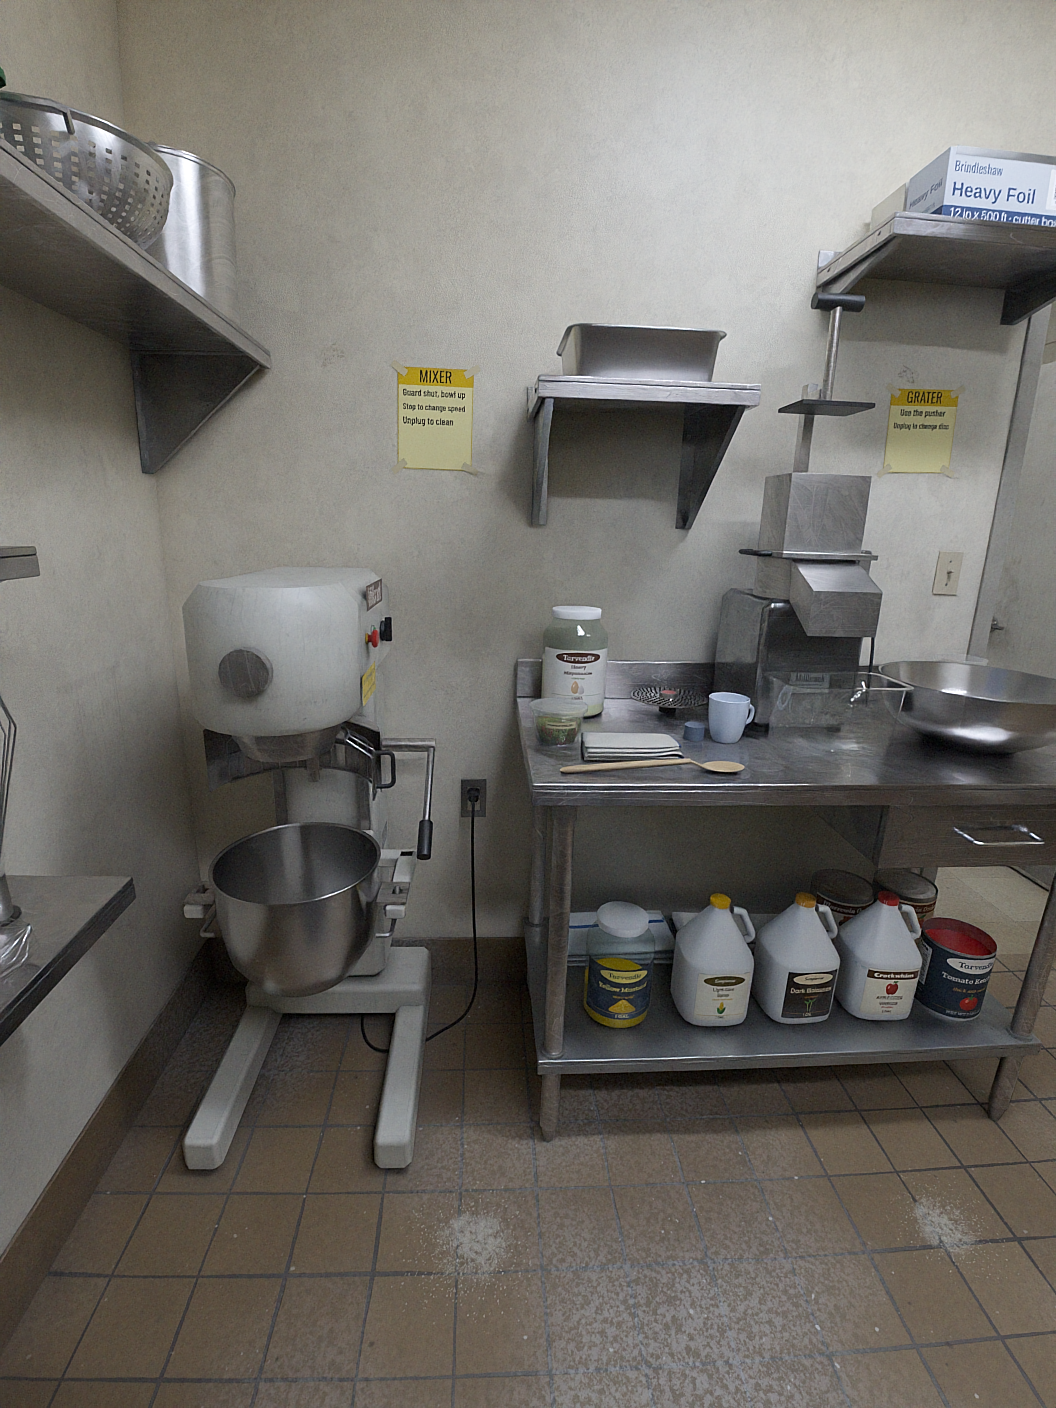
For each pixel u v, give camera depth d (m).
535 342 1.507
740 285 1.494
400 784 1.781
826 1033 1.434
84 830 1.279
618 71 1.368
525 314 1.490
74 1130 1.233
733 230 1.462
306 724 1.095
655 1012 1.493
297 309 1.464
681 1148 1.422
